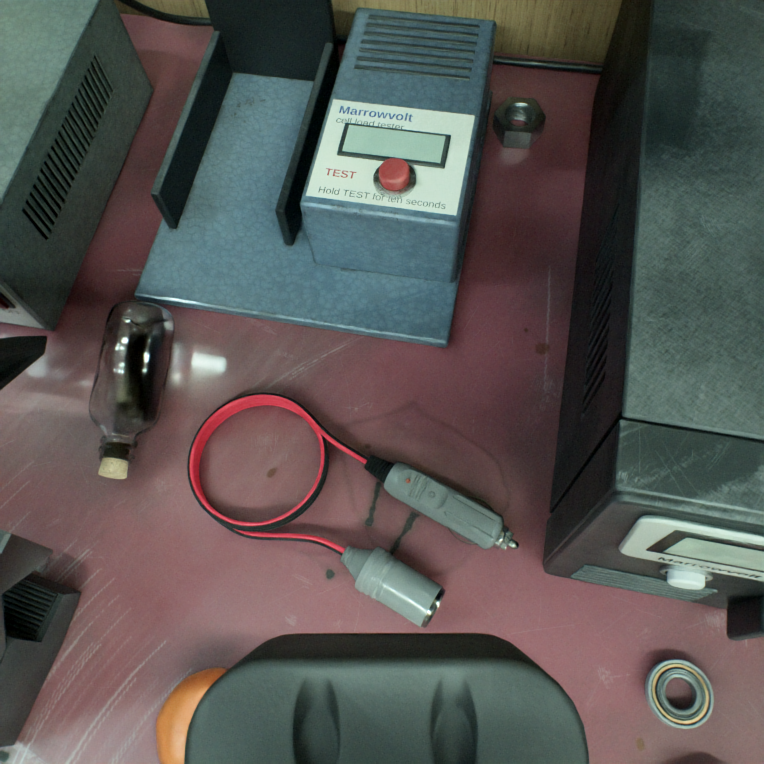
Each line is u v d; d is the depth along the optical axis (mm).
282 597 398
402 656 89
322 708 89
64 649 393
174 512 420
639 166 301
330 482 422
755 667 371
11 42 447
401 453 426
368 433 432
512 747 85
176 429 440
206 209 490
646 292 274
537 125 497
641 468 247
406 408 437
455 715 88
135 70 515
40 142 424
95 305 479
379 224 412
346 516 413
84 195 477
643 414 255
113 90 492
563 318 456
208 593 401
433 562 400
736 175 293
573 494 326
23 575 337
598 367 321
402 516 412
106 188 502
